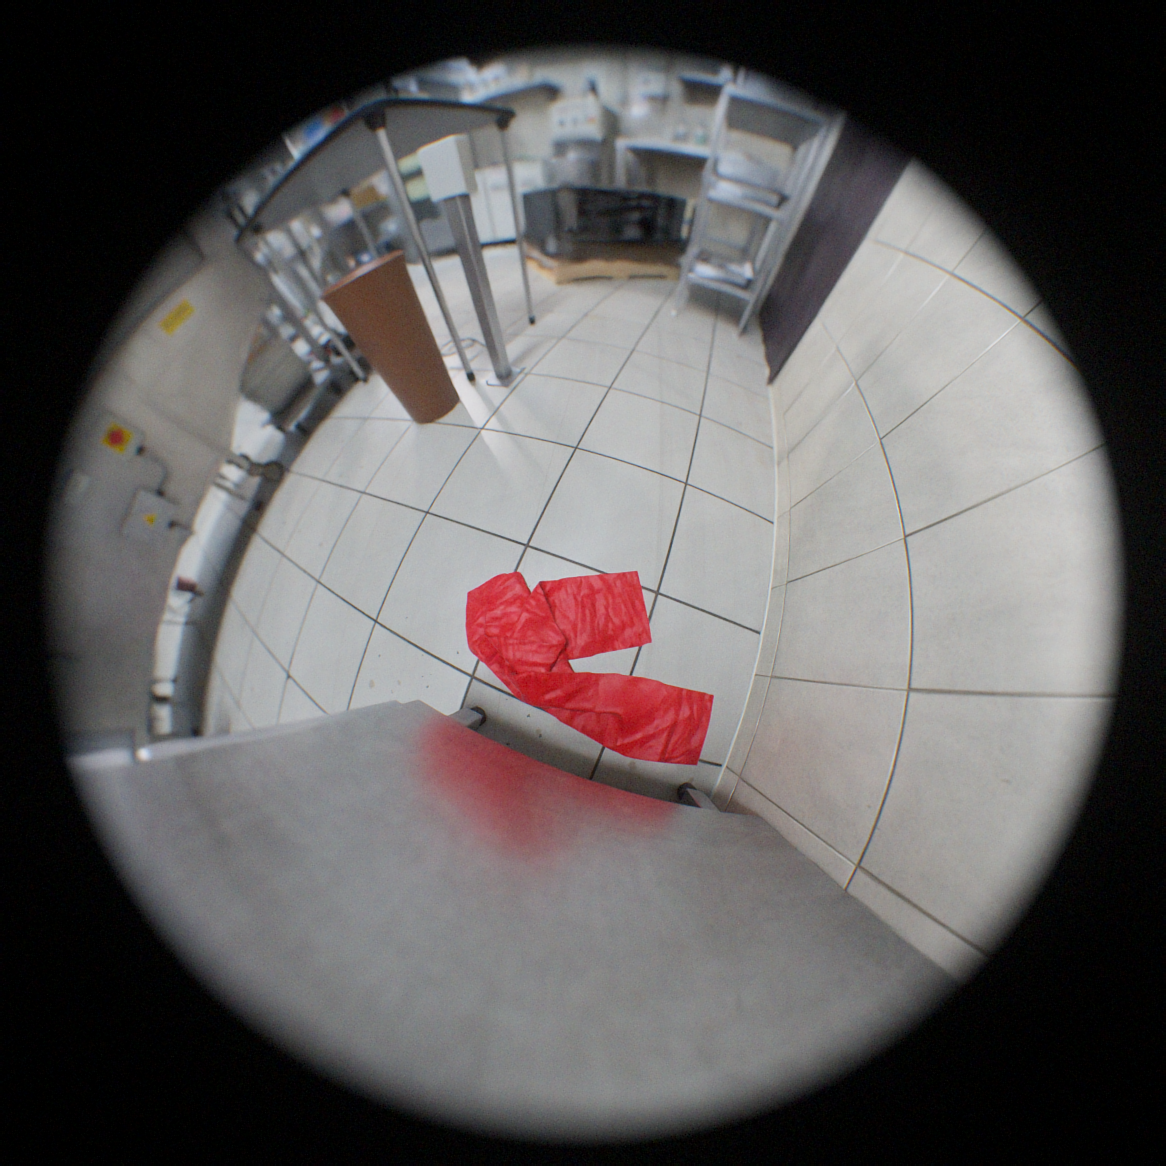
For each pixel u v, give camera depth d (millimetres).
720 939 75
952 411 99
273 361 411
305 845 57
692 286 936
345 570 507
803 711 286
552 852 140
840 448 319
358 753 146
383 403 658
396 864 81
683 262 1133
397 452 590
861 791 148
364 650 464
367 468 583
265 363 386
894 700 156
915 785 97
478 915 73
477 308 419
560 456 565
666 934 81
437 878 85
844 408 303
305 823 68
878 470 231
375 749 163
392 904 58
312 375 603
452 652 464
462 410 618
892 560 201
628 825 201
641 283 910
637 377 644
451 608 484
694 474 553
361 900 51
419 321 356
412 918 56
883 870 79
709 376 658
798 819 203
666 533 516
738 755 384
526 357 681
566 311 783
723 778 390
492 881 98
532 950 62
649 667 456
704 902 108
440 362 486
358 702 435
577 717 435
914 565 167
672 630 470
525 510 531
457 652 464
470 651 462
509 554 508
